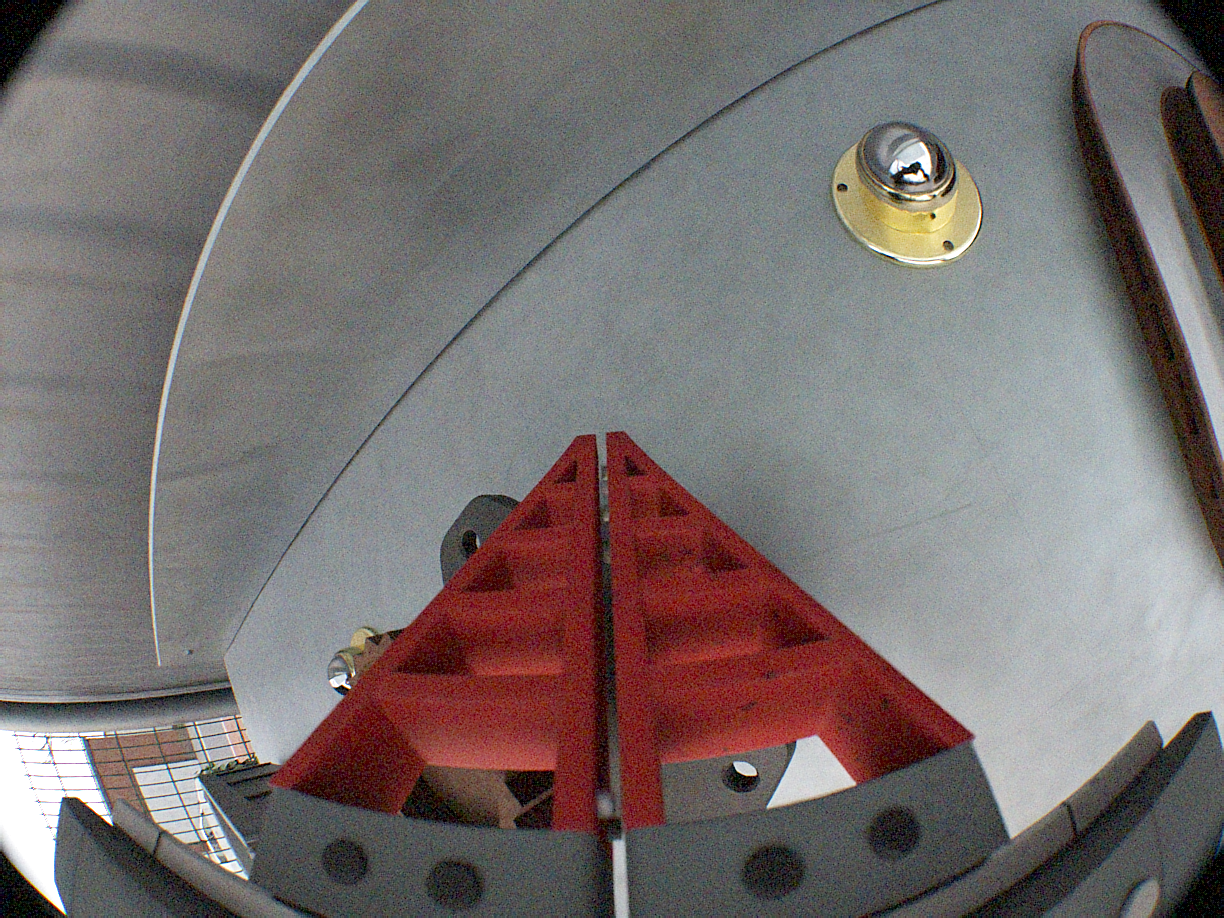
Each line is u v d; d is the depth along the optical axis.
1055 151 0.073
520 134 0.120
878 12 0.092
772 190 0.129
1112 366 0.073
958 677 0.097
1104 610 0.072
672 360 0.146
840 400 0.120
